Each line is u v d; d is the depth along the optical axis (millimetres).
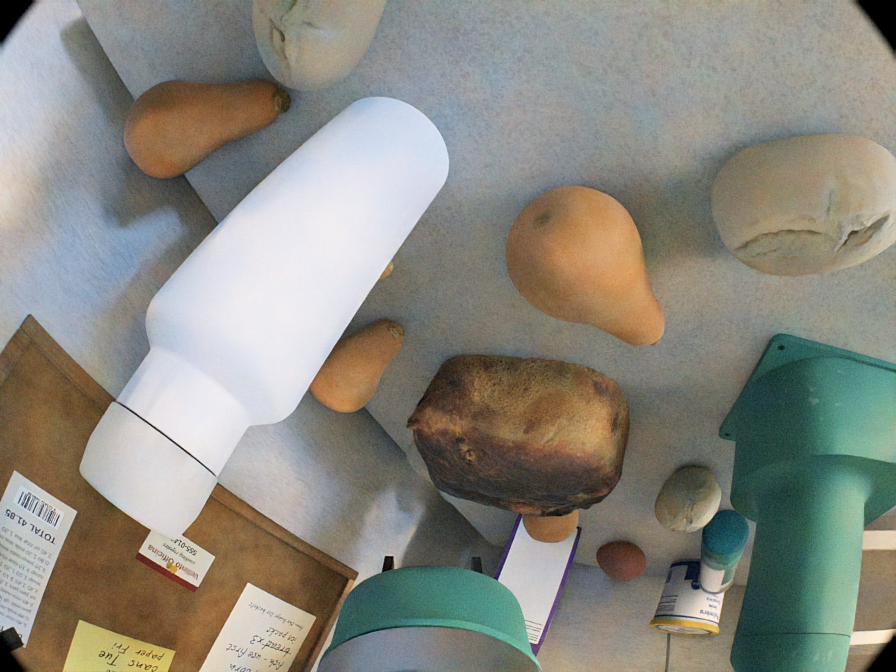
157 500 126
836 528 181
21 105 243
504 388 350
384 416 566
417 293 355
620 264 195
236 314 147
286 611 532
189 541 420
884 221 123
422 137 222
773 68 137
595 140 207
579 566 872
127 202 363
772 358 253
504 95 206
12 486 258
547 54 181
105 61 306
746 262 181
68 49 266
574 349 336
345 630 143
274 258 161
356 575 647
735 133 170
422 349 414
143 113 221
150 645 356
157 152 235
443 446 347
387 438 728
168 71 256
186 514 137
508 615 152
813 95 135
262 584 504
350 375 400
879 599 504
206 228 446
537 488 317
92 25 230
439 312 363
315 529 598
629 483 468
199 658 408
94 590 315
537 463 306
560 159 223
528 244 206
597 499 340
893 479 181
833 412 206
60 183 298
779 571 191
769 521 221
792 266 163
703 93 163
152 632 363
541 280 203
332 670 110
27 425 278
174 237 414
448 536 903
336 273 178
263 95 228
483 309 341
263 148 291
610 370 338
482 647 115
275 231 165
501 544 869
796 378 237
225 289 149
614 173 217
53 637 260
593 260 192
